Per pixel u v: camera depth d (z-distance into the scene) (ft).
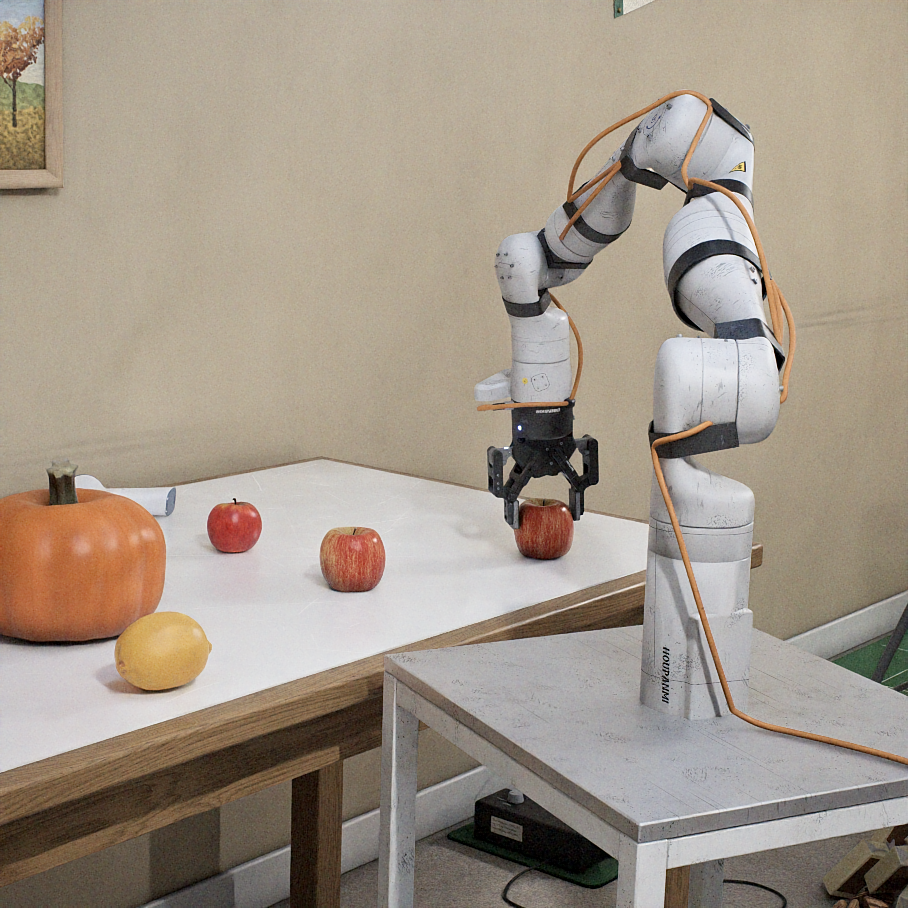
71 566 5.907
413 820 5.866
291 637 6.255
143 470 8.748
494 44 10.338
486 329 10.661
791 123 13.067
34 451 8.223
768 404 5.125
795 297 13.485
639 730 5.176
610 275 11.572
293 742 6.026
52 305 8.182
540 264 7.035
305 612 6.565
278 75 9.062
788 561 14.004
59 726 5.304
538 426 7.239
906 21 14.222
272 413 9.377
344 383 9.771
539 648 5.926
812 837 4.768
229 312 9.037
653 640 5.331
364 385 9.899
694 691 5.258
